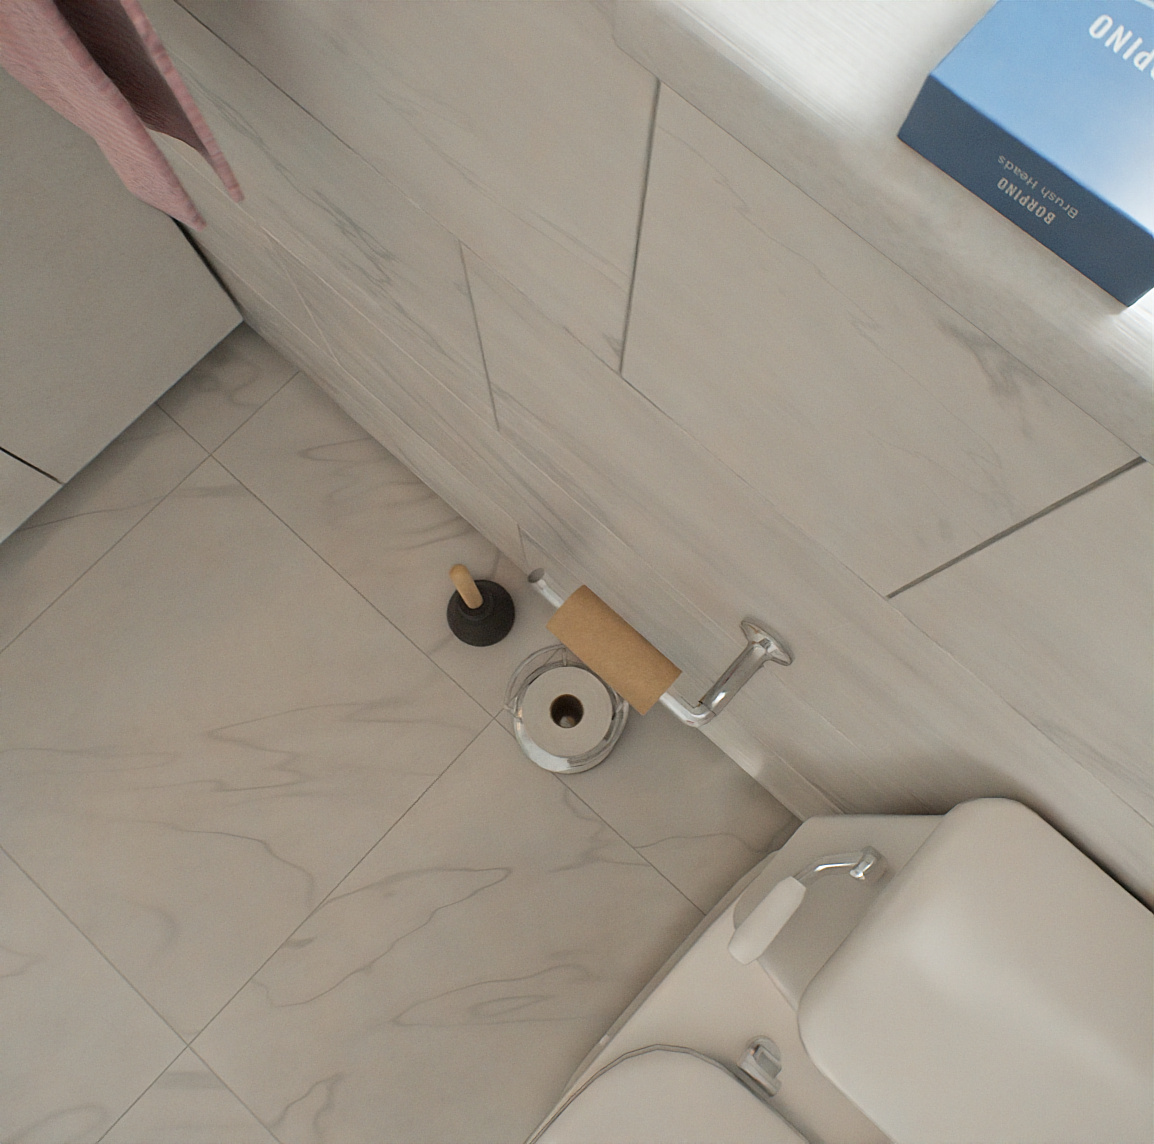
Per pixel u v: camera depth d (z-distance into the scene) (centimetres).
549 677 115.1
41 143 91.1
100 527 140.0
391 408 110.4
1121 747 40.7
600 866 130.5
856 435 36.2
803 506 45.3
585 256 41.2
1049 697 42.0
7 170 90.3
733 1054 87.9
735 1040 88.1
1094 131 19.0
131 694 134.9
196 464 142.1
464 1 32.4
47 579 138.3
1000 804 53.7
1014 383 27.2
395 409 108.9
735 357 38.4
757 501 49.1
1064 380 21.9
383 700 135.0
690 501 57.1
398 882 129.9
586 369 52.2
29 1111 123.6
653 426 51.6
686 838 131.3
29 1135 123.0
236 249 102.6
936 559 39.5
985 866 52.2
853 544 44.5
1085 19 19.6
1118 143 19.0
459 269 54.5
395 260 62.4
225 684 135.3
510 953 128.1
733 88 22.4
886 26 21.8
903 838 61.9
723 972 89.4
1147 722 37.2
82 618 137.2
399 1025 126.1
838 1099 87.2
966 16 21.9
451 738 134.0
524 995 127.0
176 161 89.1
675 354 42.3
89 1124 123.3
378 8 37.2
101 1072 124.6
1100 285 20.4
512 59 33.1
